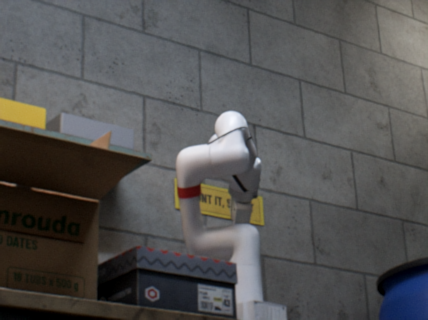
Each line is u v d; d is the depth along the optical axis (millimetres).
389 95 4092
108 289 2406
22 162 2280
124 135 3023
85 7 3336
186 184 2710
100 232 3039
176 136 3355
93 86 3232
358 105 3956
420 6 4454
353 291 3560
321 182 3673
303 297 3413
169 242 3174
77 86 3195
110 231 3061
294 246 3477
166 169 3277
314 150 3715
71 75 3197
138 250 2364
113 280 2401
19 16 3166
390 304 3328
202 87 3507
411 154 4032
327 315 3445
